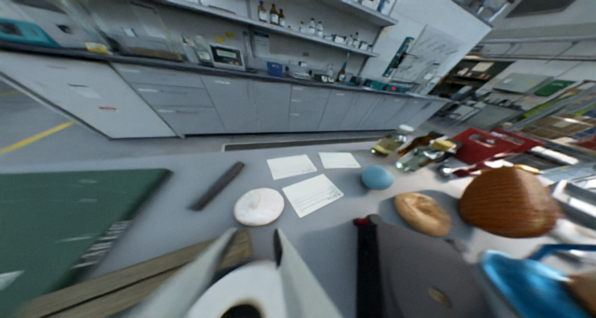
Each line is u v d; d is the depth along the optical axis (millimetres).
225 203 193
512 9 3823
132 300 94
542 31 3479
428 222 192
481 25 1824
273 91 1261
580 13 3078
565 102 859
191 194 196
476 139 480
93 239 128
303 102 1465
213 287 93
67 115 991
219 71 982
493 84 4336
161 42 1069
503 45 4055
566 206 286
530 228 166
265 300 92
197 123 1321
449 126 3924
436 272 125
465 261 138
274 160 288
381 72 1999
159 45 1074
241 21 1067
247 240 139
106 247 133
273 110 1443
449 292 114
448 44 1903
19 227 127
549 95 3499
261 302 90
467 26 1780
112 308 90
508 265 166
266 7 1137
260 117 1473
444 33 1760
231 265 139
